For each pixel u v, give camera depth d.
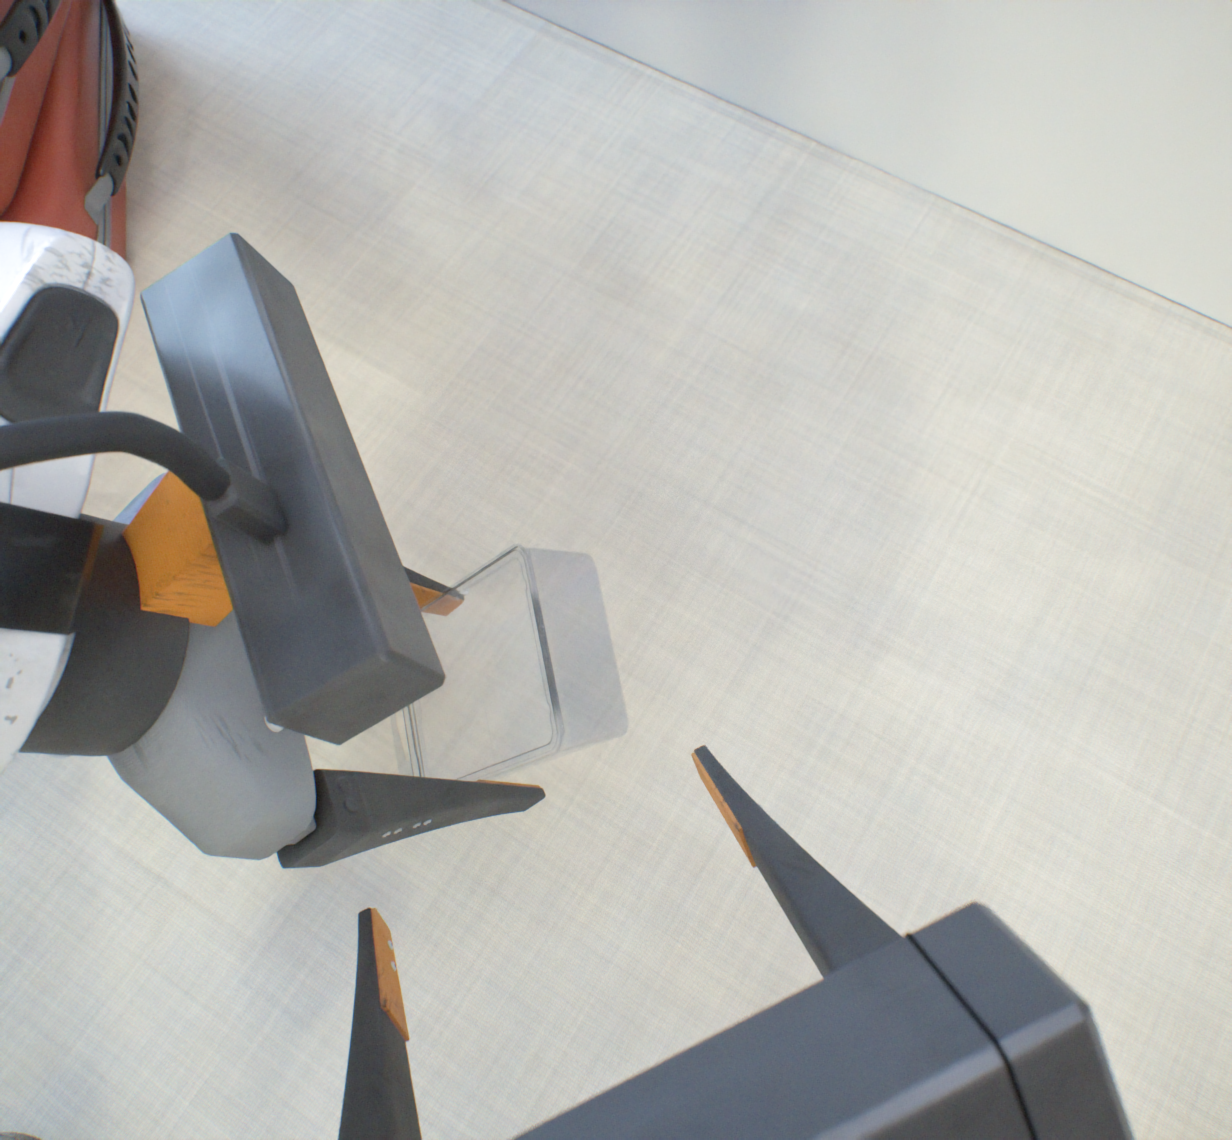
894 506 0.536
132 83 0.575
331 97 0.644
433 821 0.338
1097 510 0.534
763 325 0.578
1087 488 0.539
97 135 0.570
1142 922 0.460
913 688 0.501
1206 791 0.481
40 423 0.184
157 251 0.602
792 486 0.541
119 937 0.463
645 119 0.634
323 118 0.638
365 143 0.630
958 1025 0.130
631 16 0.625
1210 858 0.470
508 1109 0.436
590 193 0.614
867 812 0.479
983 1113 0.126
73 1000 0.454
